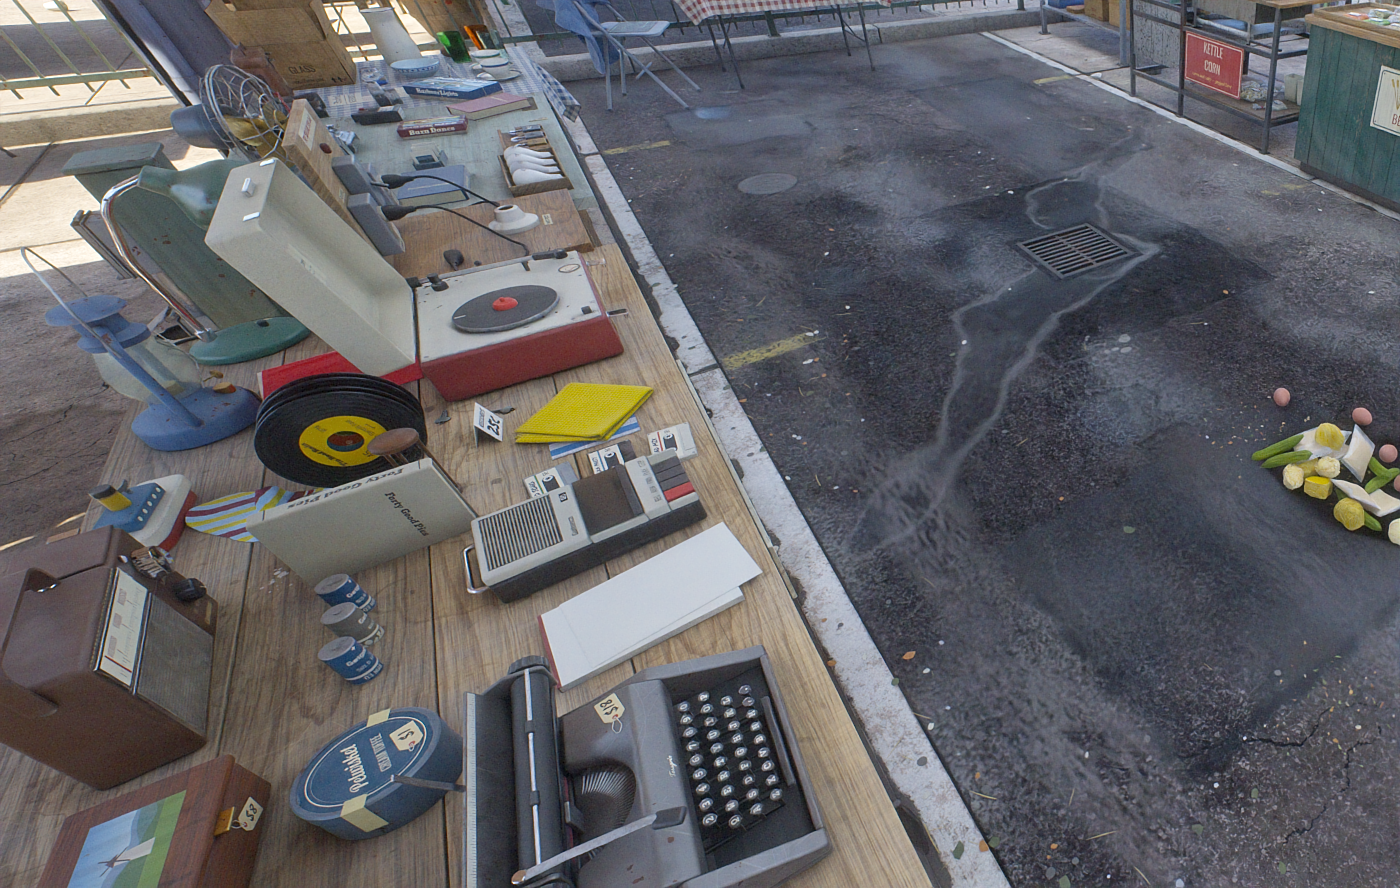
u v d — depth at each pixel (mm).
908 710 1716
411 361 1270
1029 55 6281
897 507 2204
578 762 782
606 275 1718
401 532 1064
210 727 875
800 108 4948
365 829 779
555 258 1547
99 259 3070
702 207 3714
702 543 1108
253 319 1595
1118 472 2366
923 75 5675
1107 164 4424
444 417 1311
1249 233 3778
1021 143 4631
